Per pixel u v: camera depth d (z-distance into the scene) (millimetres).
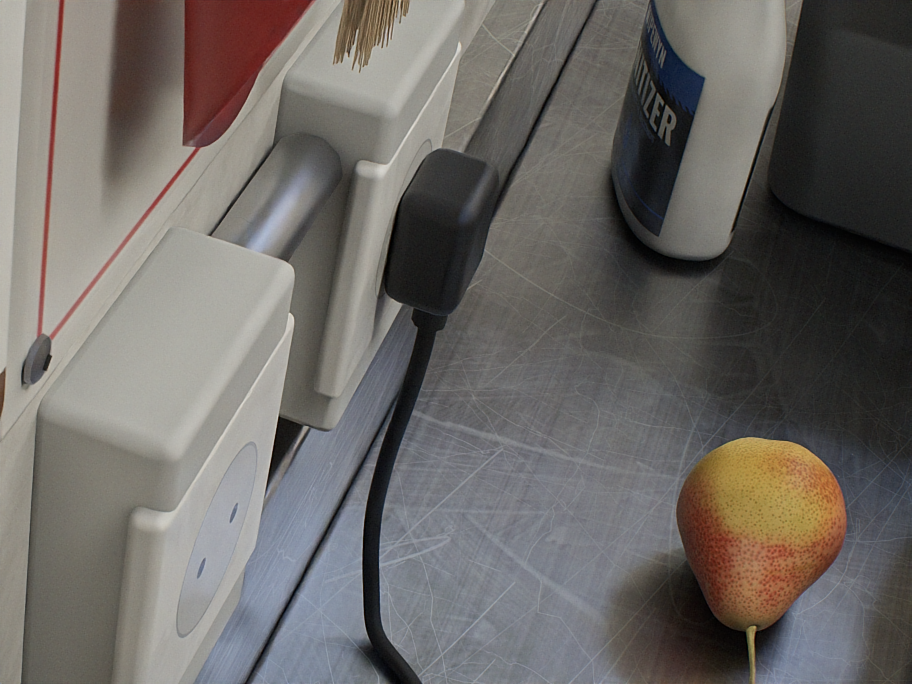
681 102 822
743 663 683
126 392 412
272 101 514
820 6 836
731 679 677
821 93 860
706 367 814
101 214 368
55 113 325
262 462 487
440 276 558
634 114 874
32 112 316
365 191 521
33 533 431
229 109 370
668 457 767
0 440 357
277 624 684
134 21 348
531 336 818
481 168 563
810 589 715
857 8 822
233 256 452
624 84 989
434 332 591
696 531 685
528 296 839
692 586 712
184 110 345
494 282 845
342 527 719
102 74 341
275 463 597
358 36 423
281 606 678
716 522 676
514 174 913
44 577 438
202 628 485
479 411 777
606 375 803
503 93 799
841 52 840
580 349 815
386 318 610
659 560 721
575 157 929
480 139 775
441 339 810
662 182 848
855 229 898
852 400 807
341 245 536
